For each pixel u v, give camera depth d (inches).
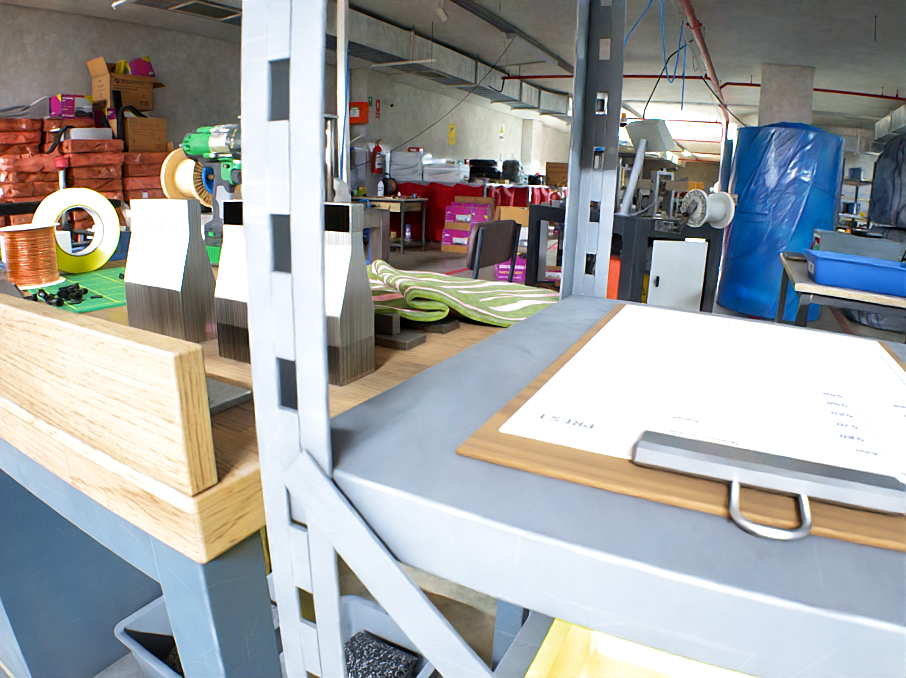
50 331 11.14
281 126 6.87
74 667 32.01
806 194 167.54
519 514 7.13
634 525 6.93
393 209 287.96
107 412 10.61
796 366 13.17
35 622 29.45
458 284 30.74
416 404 10.54
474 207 305.71
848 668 5.24
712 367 12.84
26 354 12.09
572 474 7.93
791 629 5.48
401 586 7.66
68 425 11.72
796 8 161.62
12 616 28.07
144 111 208.39
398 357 18.45
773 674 5.68
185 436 9.55
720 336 15.70
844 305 55.10
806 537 6.58
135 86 196.61
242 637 12.01
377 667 33.45
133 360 9.67
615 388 11.28
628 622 6.40
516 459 8.33
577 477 7.88
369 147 342.79
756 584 5.76
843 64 218.23
